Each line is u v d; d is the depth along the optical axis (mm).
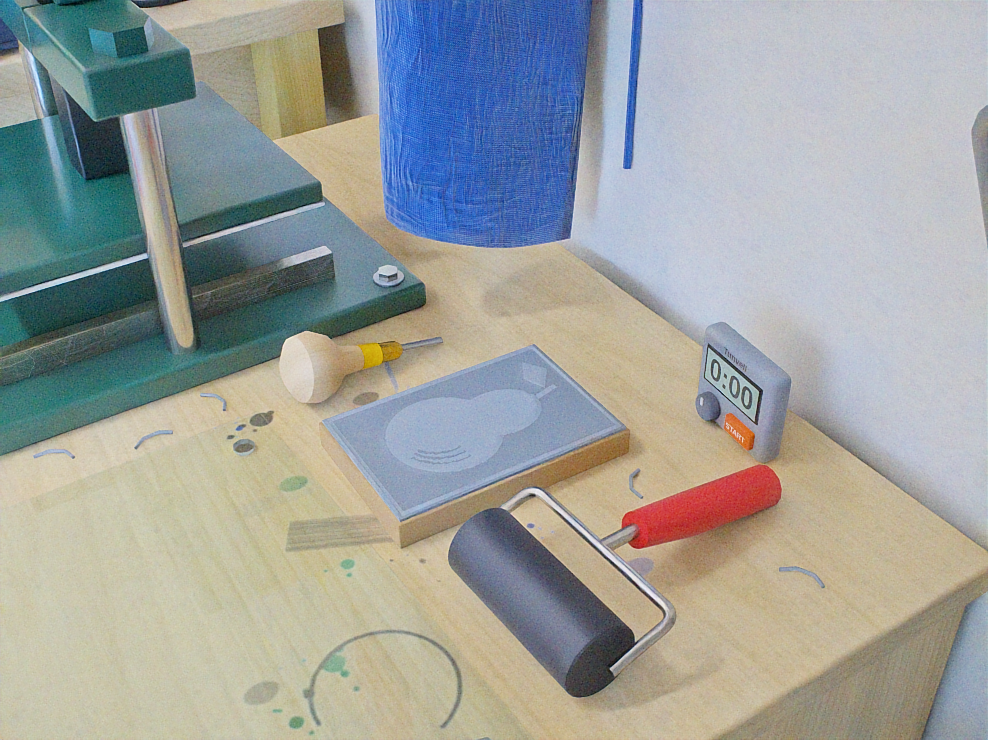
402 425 690
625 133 809
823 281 702
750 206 735
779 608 601
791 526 650
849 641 583
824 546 637
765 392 662
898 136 618
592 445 679
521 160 784
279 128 1135
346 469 678
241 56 1128
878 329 677
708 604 604
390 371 769
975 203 591
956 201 601
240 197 755
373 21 1090
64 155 806
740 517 637
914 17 585
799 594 609
